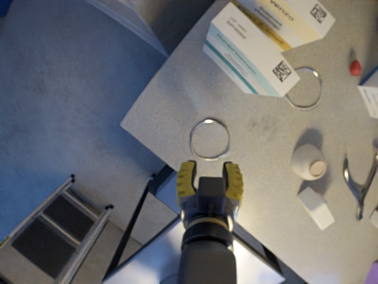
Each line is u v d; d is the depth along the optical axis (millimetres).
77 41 1115
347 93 250
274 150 317
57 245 1094
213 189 151
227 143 328
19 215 1889
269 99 287
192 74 294
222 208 152
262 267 446
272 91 172
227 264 122
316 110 276
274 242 393
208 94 302
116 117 1285
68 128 1375
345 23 204
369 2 170
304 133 295
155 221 1570
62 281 973
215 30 158
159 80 306
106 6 585
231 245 143
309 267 408
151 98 320
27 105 1355
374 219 307
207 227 148
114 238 1542
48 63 1200
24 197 1755
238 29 146
